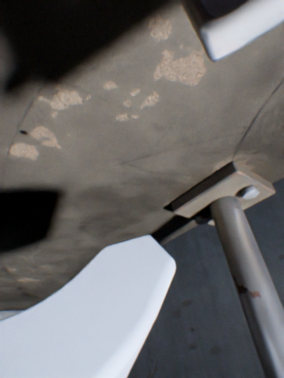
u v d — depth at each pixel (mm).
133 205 237
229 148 190
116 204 232
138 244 100
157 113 155
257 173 222
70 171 187
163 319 408
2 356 54
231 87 147
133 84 137
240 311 320
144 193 224
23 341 57
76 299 69
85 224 254
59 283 389
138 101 146
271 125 177
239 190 218
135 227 275
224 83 145
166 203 243
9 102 136
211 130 173
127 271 85
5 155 166
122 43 120
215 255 368
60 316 64
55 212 228
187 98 149
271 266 307
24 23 108
